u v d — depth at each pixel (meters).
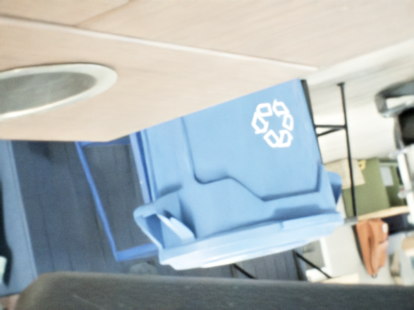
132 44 0.471
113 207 4.173
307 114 3.463
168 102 0.616
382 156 8.728
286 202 3.152
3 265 3.737
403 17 0.532
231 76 0.583
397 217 8.885
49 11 0.397
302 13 0.482
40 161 3.881
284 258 5.196
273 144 3.200
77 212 3.983
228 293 0.072
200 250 3.146
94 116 0.609
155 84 0.561
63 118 0.596
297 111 3.311
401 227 8.865
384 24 0.538
